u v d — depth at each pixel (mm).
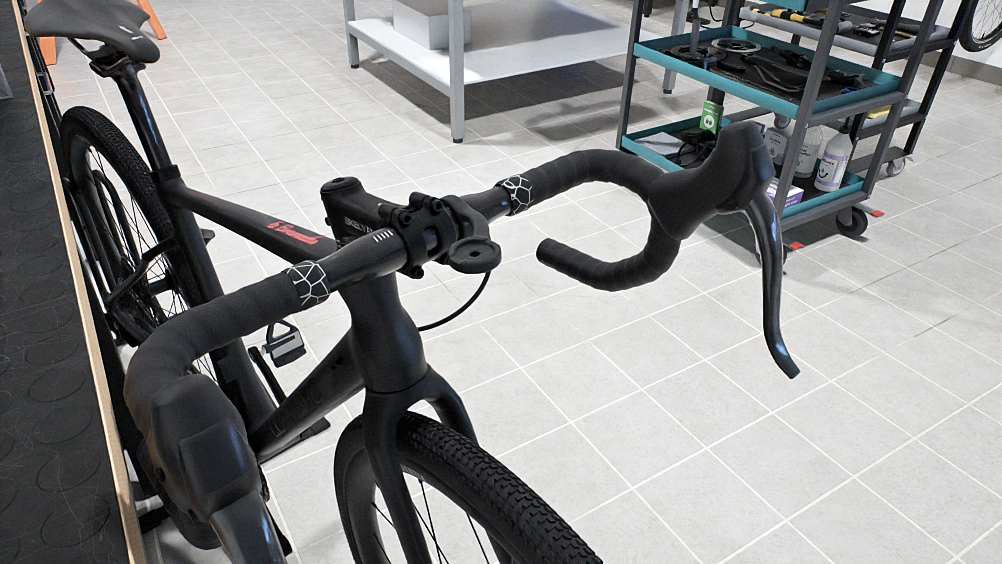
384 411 620
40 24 893
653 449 1498
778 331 547
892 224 2331
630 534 1324
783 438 1534
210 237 1087
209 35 3941
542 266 2077
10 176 541
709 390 1653
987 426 1582
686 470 1454
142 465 500
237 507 294
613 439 1519
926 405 1631
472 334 1805
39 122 629
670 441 1518
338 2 4641
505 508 541
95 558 277
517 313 1883
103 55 901
